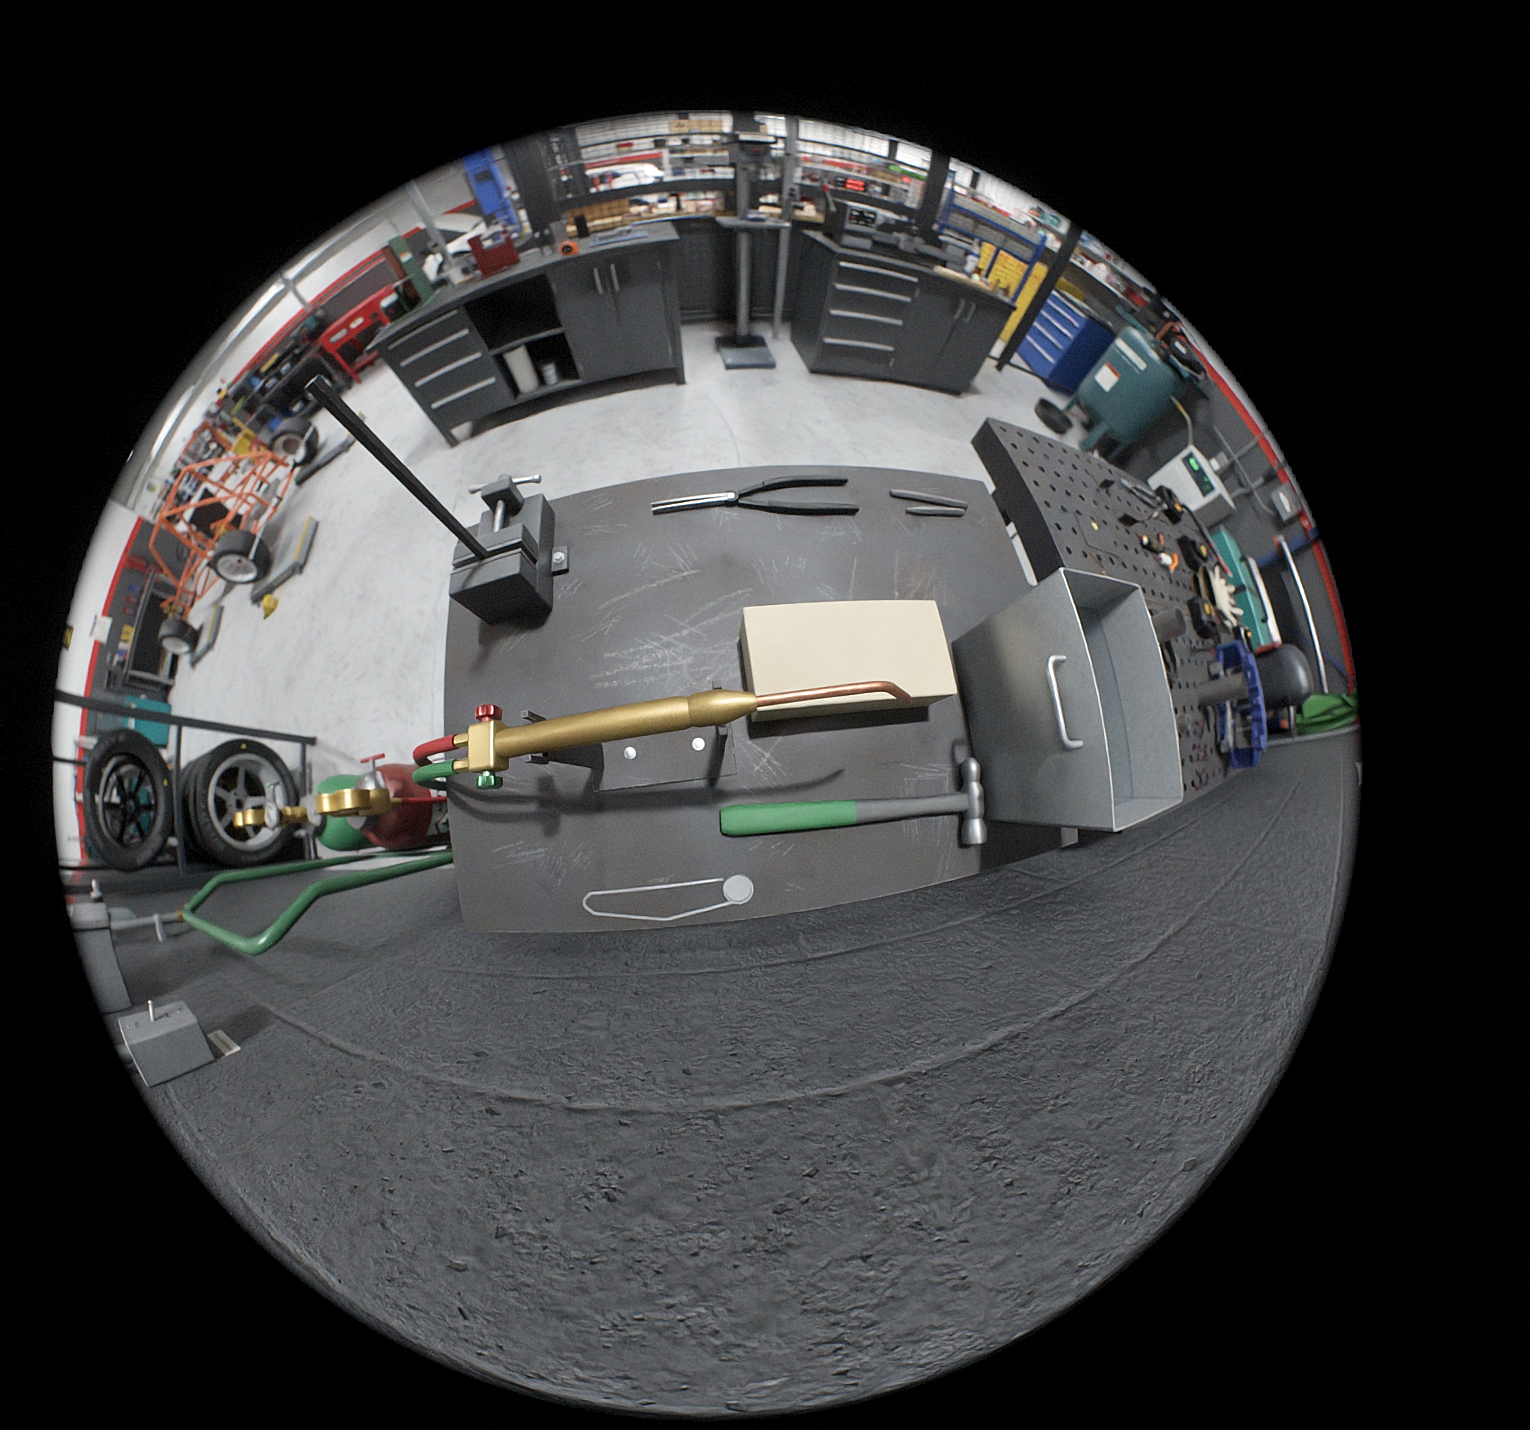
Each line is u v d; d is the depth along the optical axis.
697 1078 0.212
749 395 1.426
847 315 0.980
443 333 0.764
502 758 0.268
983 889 0.456
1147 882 0.273
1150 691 0.233
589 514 0.451
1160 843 0.351
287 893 0.754
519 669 0.438
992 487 1.345
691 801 0.419
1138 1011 0.123
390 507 1.479
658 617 0.435
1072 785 0.252
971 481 0.436
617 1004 0.325
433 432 1.519
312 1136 0.083
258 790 1.187
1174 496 0.345
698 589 0.436
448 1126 0.143
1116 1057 0.103
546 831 0.423
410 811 0.568
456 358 0.935
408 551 1.438
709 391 1.437
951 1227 0.062
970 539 0.429
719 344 1.420
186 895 0.479
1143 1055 0.089
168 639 1.081
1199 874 0.213
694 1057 0.236
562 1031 0.276
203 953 0.230
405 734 1.363
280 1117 0.079
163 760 0.509
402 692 1.378
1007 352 1.211
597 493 0.454
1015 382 1.414
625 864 0.417
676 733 0.421
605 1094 0.197
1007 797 0.349
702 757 0.418
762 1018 0.280
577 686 0.433
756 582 0.434
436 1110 0.155
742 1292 0.055
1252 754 0.263
